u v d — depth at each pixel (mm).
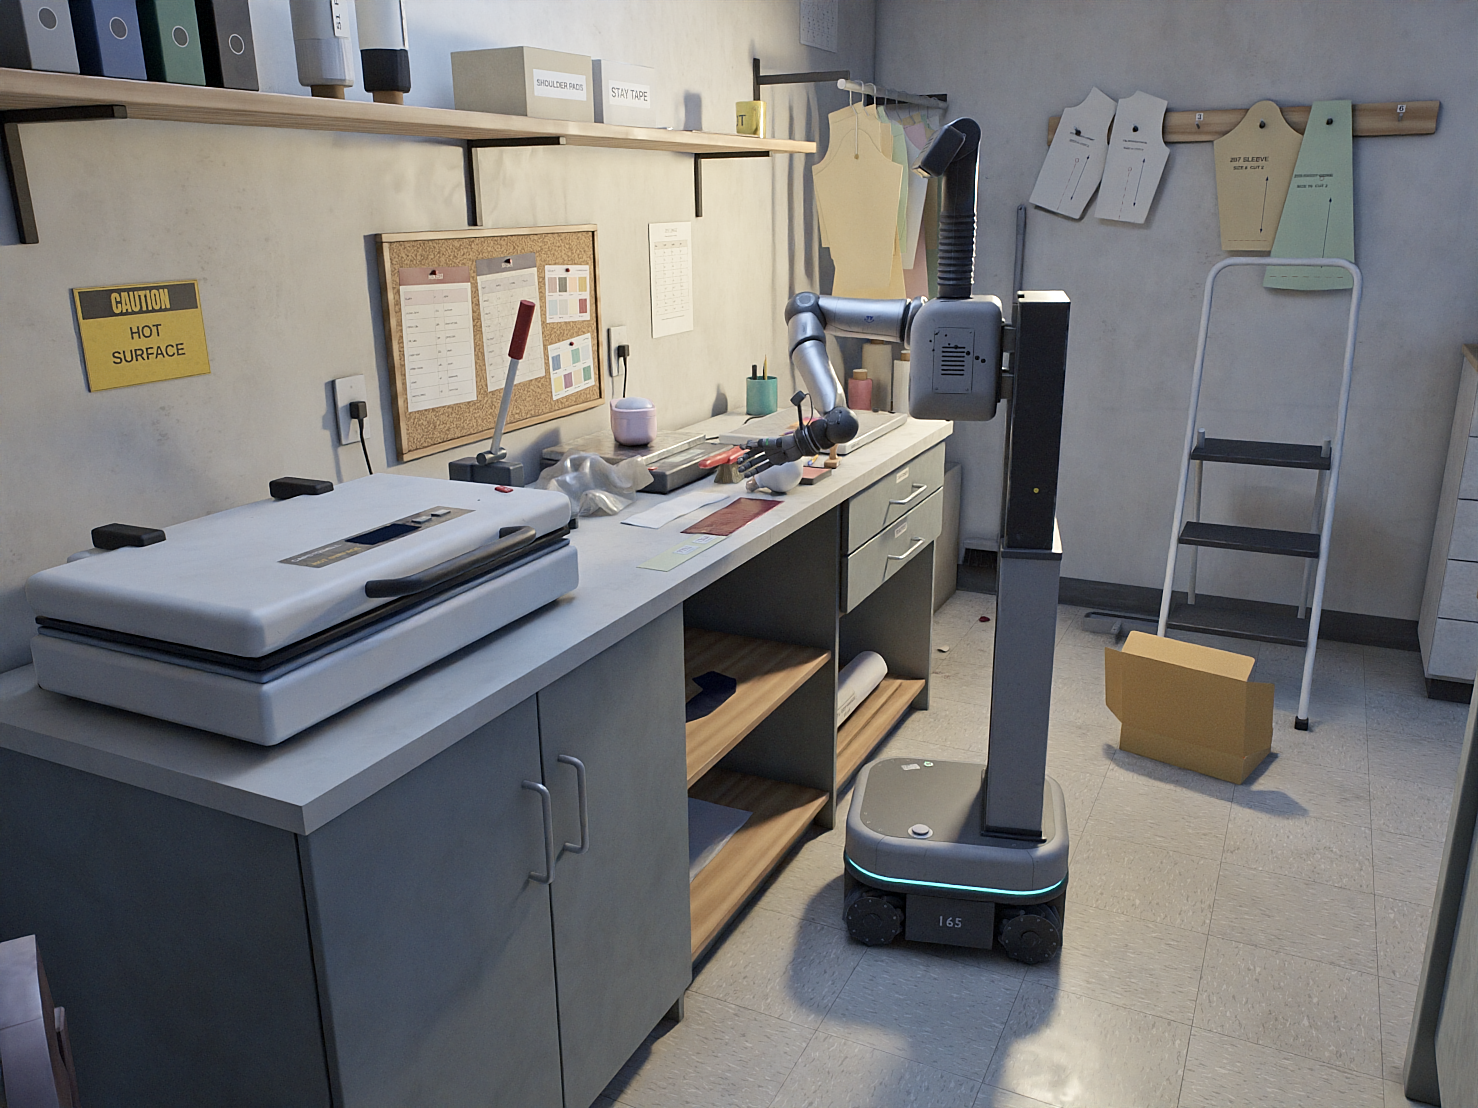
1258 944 2371
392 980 1381
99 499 1665
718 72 3124
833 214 3430
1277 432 3875
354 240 2037
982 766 2586
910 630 3409
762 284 3523
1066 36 3835
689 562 1989
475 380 2355
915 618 3391
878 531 2787
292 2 1709
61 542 1622
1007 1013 2179
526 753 1573
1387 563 3837
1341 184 3562
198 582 1370
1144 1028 2137
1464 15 3369
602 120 2288
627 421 2542
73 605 1382
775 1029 2143
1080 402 4128
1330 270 3635
